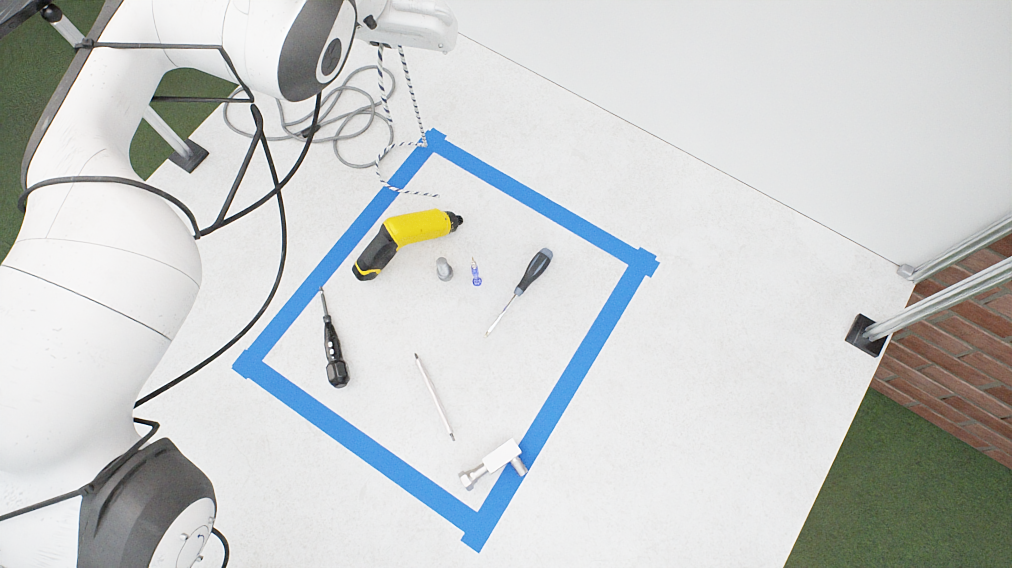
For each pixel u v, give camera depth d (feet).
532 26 3.746
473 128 3.986
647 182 3.813
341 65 1.660
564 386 3.374
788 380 3.355
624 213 3.741
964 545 5.159
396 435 3.303
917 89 2.586
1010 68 2.287
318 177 3.885
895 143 2.882
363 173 3.887
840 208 3.472
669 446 3.247
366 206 3.801
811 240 3.647
